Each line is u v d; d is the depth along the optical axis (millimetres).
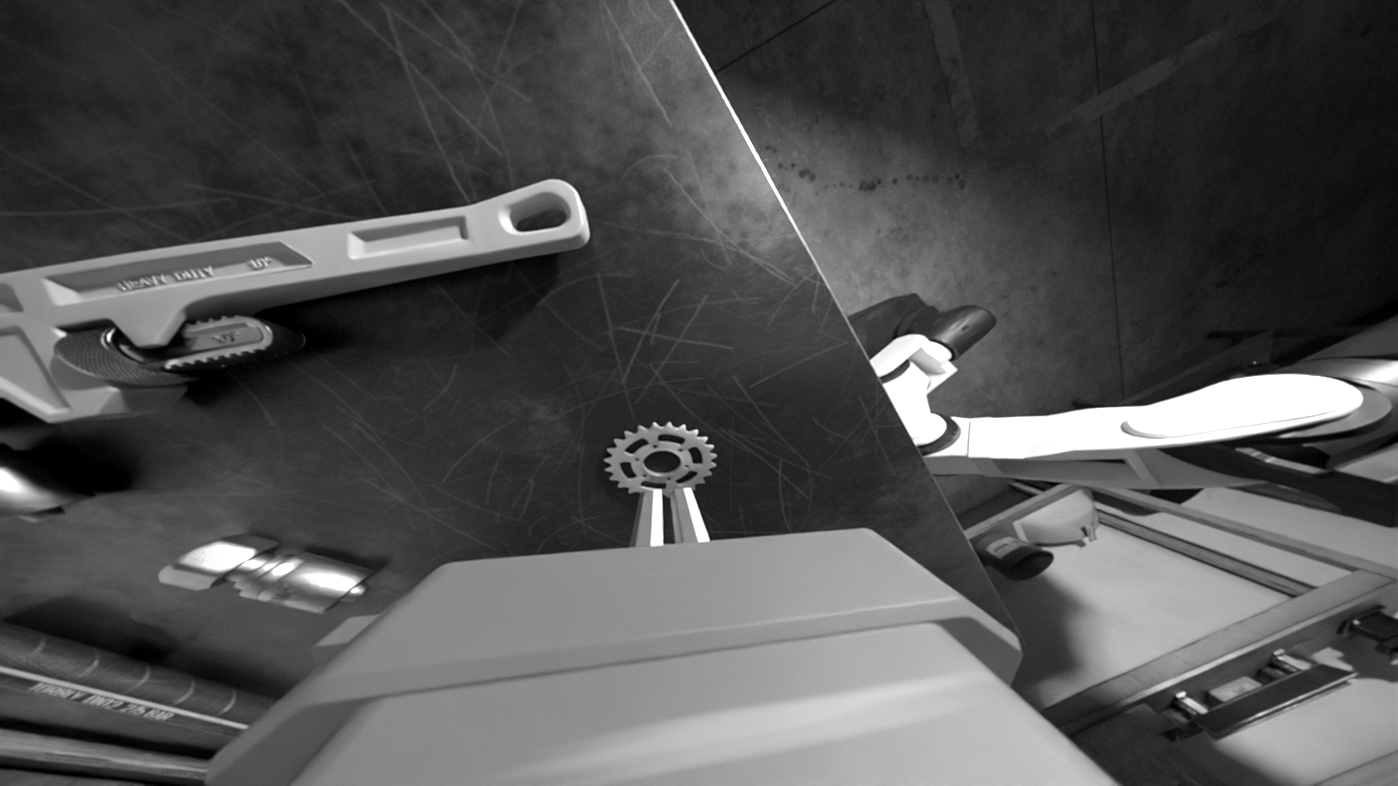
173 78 99
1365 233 1293
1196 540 1110
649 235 139
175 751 223
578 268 139
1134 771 664
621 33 111
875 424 204
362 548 180
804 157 855
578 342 152
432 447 162
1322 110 1042
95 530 152
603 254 139
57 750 195
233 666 200
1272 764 722
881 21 763
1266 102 1000
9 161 100
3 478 123
